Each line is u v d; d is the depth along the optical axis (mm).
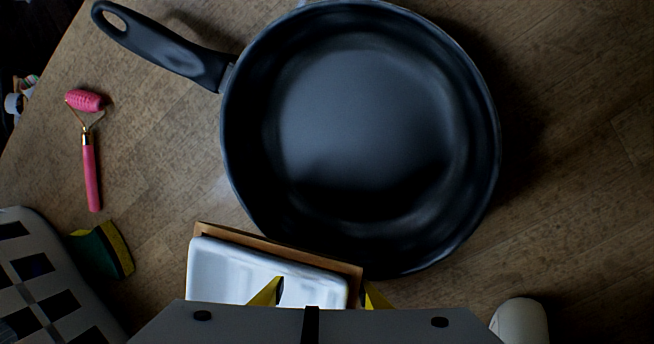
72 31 382
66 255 475
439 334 118
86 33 375
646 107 233
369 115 295
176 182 383
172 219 399
